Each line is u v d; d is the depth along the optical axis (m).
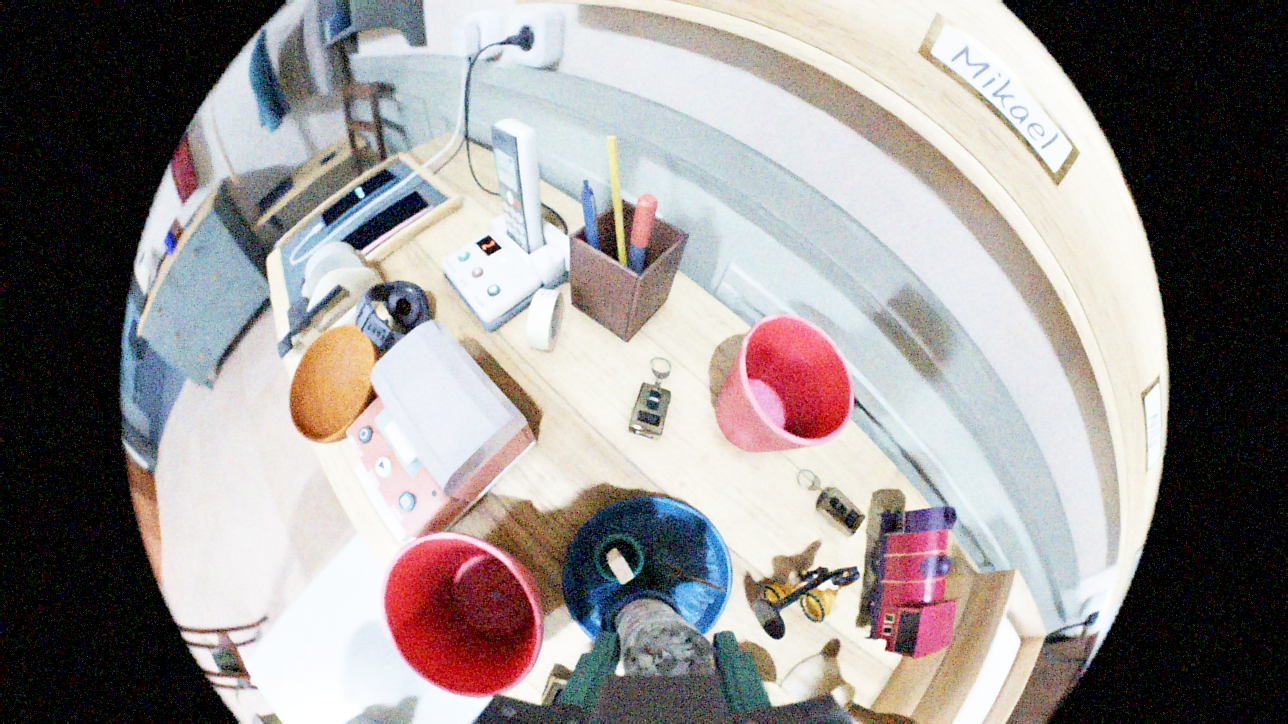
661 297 0.338
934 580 0.194
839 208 0.228
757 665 0.231
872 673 0.227
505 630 0.213
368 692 0.217
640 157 0.334
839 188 0.219
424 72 0.401
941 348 0.222
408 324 0.301
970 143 0.079
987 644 0.140
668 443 0.306
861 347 0.310
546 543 0.256
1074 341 0.110
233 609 0.432
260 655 0.153
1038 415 0.168
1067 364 0.123
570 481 0.280
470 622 0.210
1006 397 0.187
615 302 0.295
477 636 0.199
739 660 0.113
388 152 0.943
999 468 0.232
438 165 0.433
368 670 0.234
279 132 0.648
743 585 0.262
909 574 0.213
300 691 0.162
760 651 0.237
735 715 0.067
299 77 0.499
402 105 0.585
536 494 0.271
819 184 0.229
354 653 0.239
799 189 0.233
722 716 0.050
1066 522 0.149
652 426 0.285
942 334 0.214
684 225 0.371
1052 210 0.059
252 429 0.826
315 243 0.331
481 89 0.385
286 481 0.806
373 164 1.251
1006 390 0.190
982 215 0.139
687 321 0.362
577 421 0.302
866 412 0.358
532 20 0.212
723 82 0.210
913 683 0.187
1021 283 0.138
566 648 0.221
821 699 0.065
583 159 0.391
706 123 0.254
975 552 0.313
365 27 0.200
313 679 0.188
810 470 0.311
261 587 0.577
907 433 0.317
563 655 0.218
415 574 0.170
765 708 0.068
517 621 0.218
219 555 0.513
